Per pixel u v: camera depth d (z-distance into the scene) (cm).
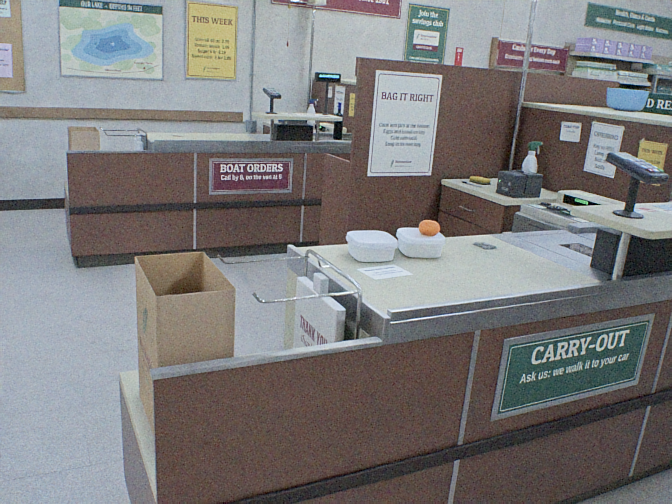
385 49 668.6
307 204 474.9
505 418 178.5
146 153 411.6
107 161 402.1
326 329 163.0
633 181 179.4
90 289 383.2
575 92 384.7
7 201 548.0
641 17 820.6
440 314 154.6
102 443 233.2
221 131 616.4
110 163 403.3
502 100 361.2
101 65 548.9
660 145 284.7
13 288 375.0
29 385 268.9
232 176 442.7
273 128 449.8
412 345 154.1
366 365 149.5
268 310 372.2
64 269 414.3
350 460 156.5
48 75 532.9
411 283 176.1
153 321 143.1
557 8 754.4
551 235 243.6
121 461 223.8
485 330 163.9
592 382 191.6
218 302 144.4
